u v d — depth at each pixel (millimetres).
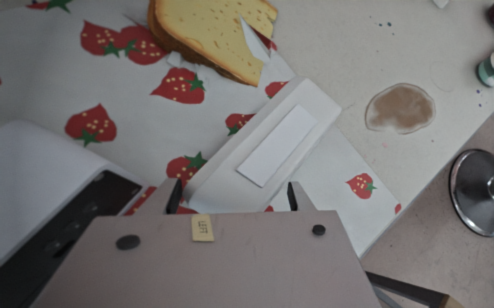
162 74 221
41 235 132
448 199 1452
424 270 1287
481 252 1472
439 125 351
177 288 75
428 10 393
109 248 80
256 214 112
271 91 259
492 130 1747
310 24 298
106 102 201
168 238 89
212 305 74
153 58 221
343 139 282
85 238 81
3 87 179
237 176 160
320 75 289
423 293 557
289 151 176
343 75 302
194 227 96
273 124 176
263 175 165
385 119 312
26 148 128
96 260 76
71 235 154
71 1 206
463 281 1374
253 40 251
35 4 196
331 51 302
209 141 226
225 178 157
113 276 73
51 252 147
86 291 68
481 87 407
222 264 86
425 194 1391
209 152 224
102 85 202
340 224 122
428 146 334
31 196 125
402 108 327
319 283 90
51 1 201
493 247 1520
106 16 213
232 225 103
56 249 149
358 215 271
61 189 130
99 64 204
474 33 431
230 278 83
